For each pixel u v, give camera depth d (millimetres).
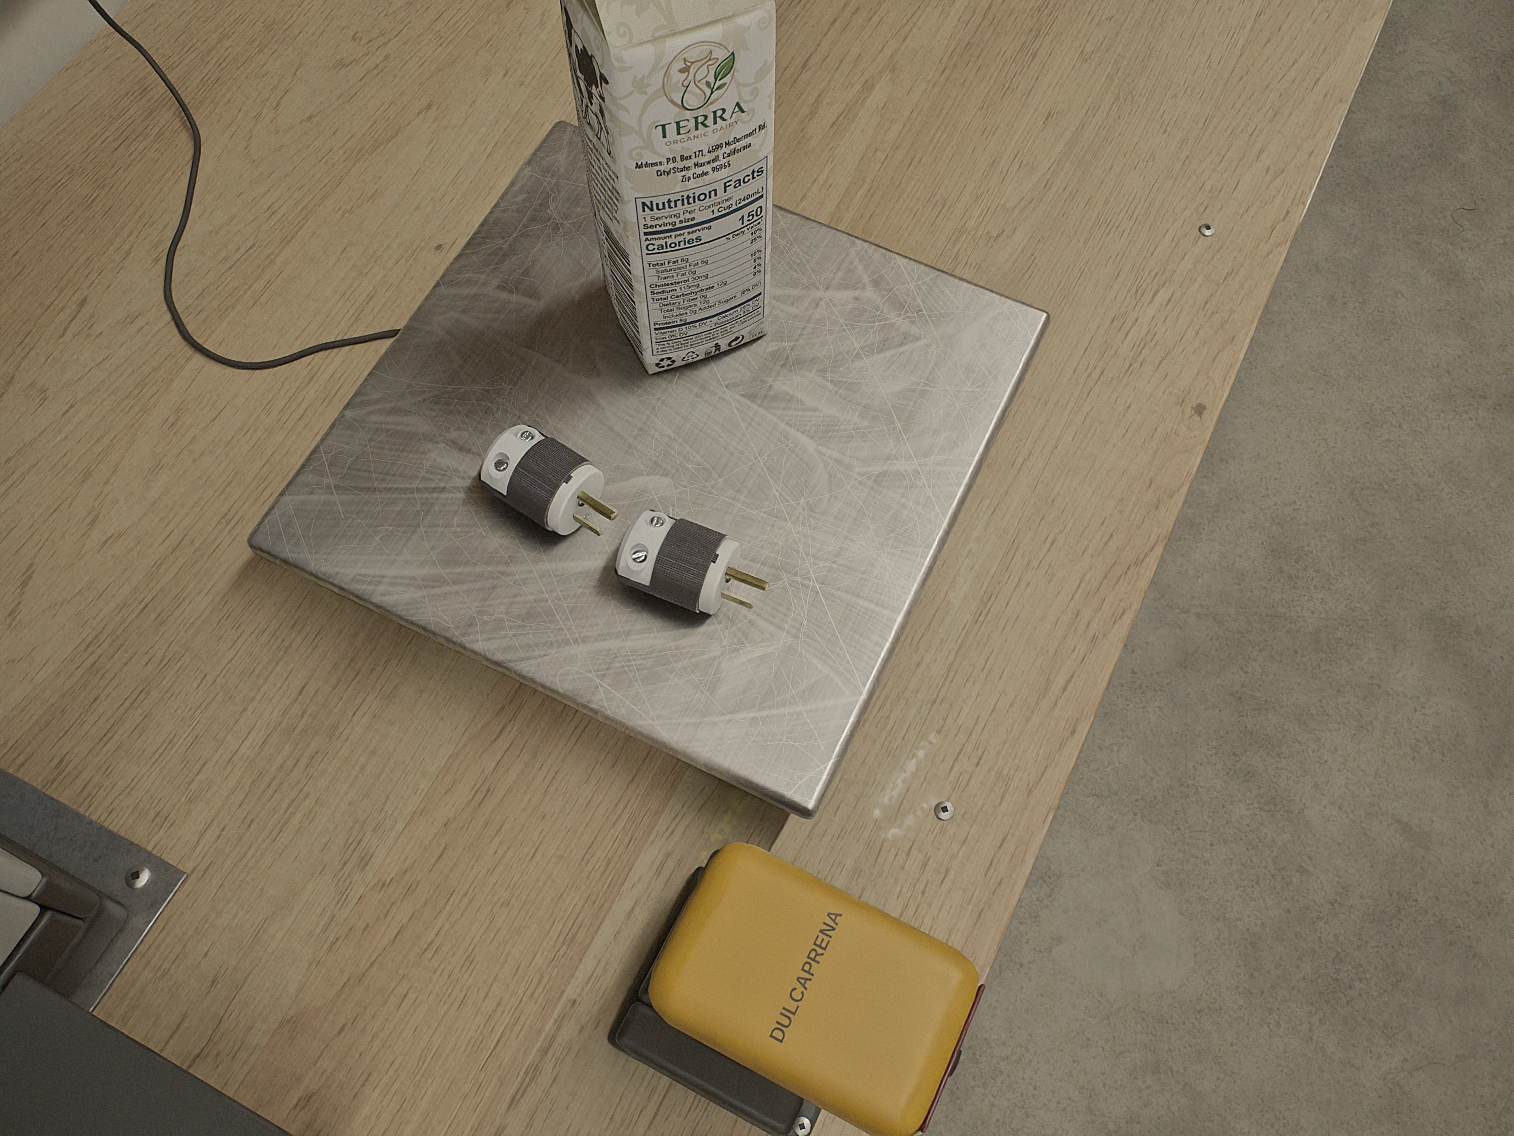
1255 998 1452
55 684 643
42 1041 513
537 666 590
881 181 793
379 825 616
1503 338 1851
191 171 781
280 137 799
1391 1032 1439
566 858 611
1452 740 1588
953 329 676
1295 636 1644
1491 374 1823
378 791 623
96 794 619
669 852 613
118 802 618
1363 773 1567
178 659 650
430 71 825
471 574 610
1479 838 1536
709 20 476
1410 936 1485
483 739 635
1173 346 744
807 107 818
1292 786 1559
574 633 598
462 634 597
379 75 823
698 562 573
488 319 673
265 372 725
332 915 597
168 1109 503
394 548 615
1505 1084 1418
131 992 581
